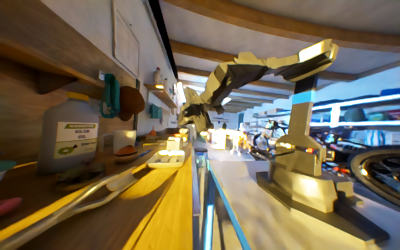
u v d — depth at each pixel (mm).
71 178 205
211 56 1642
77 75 310
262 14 1122
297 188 242
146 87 941
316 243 169
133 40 724
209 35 1401
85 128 293
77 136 278
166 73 1581
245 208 211
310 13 1156
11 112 278
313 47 230
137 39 764
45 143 250
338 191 281
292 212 218
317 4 1092
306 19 1206
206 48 1618
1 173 181
